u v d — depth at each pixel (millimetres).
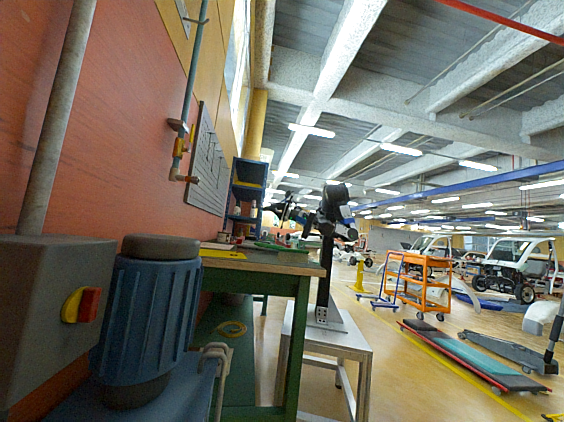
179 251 390
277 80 3737
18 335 199
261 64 3118
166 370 372
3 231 249
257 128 3594
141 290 347
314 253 10871
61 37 286
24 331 201
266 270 727
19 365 200
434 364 1510
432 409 1075
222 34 1121
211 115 1121
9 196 251
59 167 308
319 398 1055
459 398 1183
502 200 8547
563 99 4077
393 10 2972
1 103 231
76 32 278
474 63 3438
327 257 1025
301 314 775
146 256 360
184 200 859
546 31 2514
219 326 1325
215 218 1647
